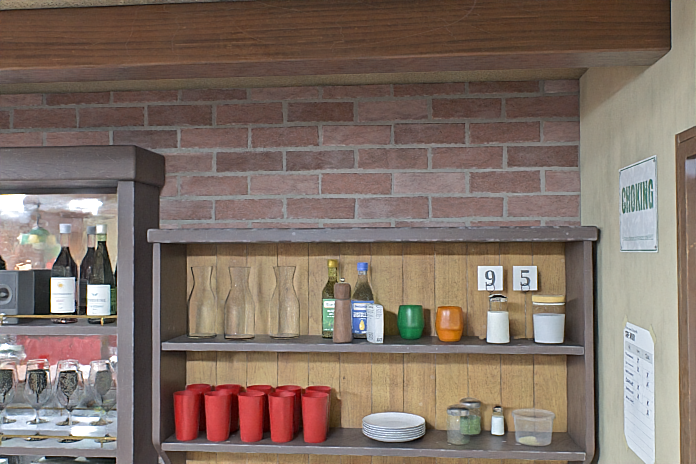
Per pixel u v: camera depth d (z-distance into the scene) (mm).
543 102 2092
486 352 1863
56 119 2238
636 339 1556
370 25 1392
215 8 1423
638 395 1544
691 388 1230
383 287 2107
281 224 2158
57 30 1455
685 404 1246
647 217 1474
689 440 1229
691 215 1237
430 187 2118
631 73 1584
